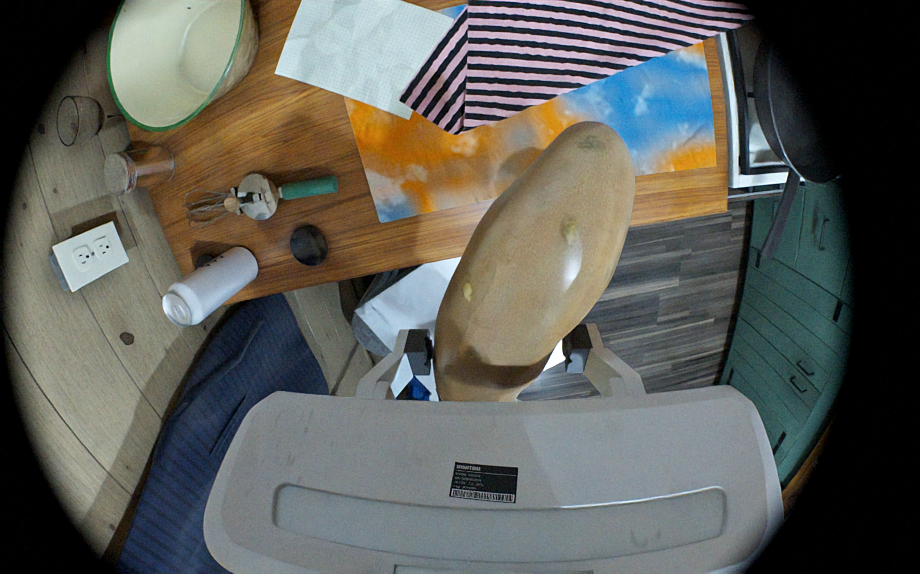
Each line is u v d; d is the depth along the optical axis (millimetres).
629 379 113
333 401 121
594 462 86
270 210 454
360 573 66
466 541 77
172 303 372
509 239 104
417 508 87
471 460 94
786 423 907
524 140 399
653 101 350
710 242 1254
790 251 875
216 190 470
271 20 349
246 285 544
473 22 336
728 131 349
